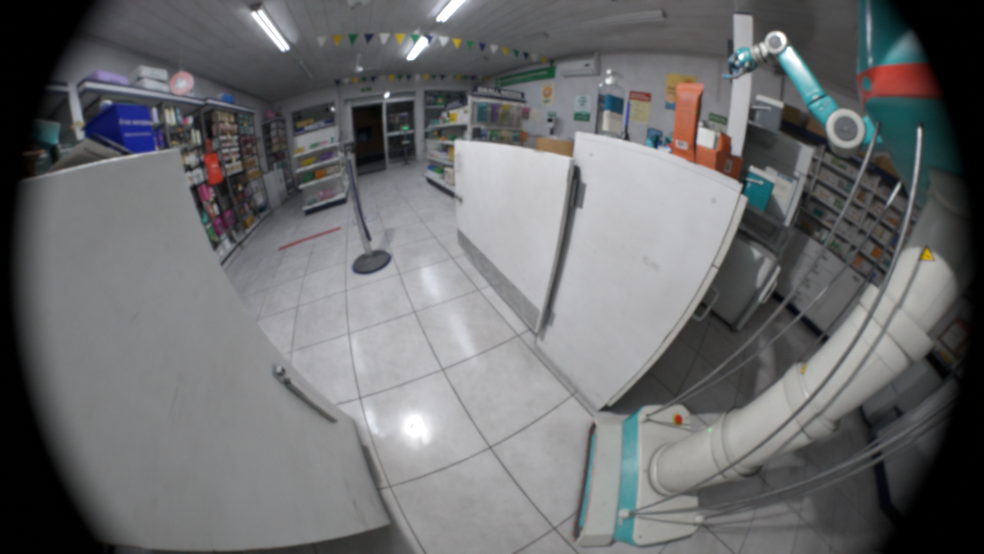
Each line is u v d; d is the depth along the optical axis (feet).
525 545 0.995
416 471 1.714
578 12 4.466
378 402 2.412
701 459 0.660
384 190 11.065
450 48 9.614
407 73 14.017
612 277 1.866
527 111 6.726
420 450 1.955
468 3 4.544
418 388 2.694
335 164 8.697
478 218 3.739
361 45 6.604
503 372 3.002
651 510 0.757
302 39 3.724
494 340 3.489
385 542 0.862
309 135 7.044
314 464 0.841
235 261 4.981
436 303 4.136
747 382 2.008
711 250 0.996
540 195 2.247
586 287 2.188
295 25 2.608
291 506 0.372
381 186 11.951
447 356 3.191
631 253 1.625
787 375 0.358
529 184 2.347
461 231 4.636
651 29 3.871
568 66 9.688
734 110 1.830
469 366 3.068
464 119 7.344
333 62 7.451
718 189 0.839
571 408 2.484
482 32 7.462
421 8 4.522
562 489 1.557
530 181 2.316
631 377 1.840
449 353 3.240
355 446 1.681
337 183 9.276
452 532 1.119
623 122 9.332
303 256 5.366
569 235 2.206
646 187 1.328
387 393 2.554
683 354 2.960
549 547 0.945
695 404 2.095
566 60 10.076
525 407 2.539
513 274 3.203
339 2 2.576
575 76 10.281
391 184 12.193
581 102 10.986
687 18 2.174
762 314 3.400
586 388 2.520
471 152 3.312
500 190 2.900
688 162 0.965
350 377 2.643
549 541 1.011
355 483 1.149
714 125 5.093
